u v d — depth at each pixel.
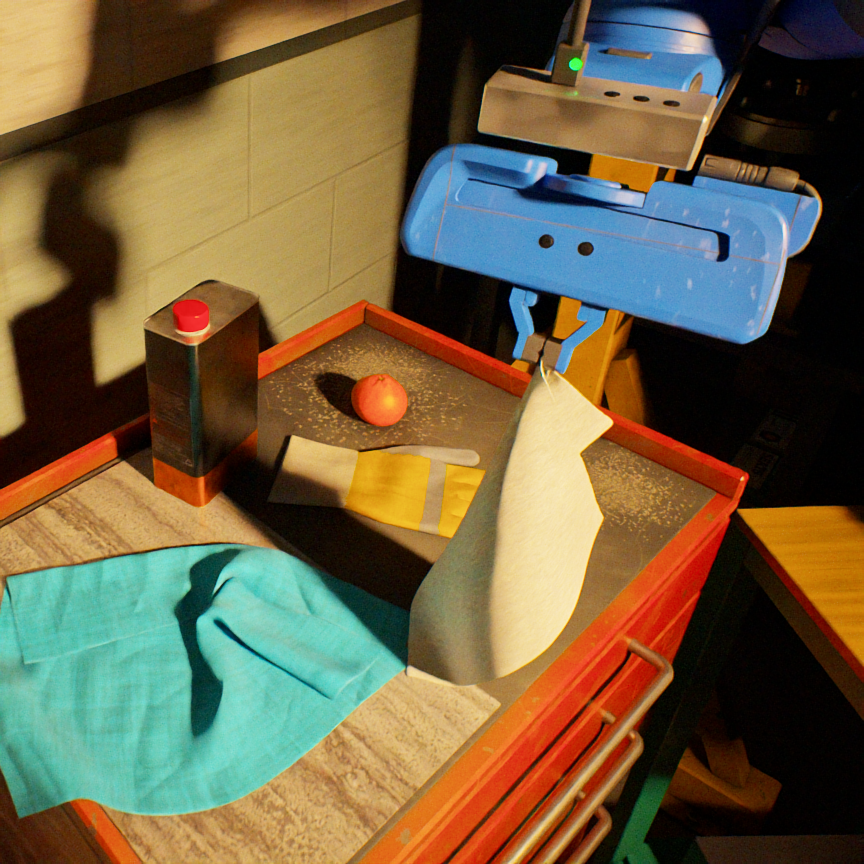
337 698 0.647
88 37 0.973
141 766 0.610
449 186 0.517
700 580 0.849
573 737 0.754
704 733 1.328
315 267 1.493
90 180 1.050
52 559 0.786
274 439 0.920
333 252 1.518
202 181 1.200
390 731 0.623
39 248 1.030
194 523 0.815
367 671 0.665
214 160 1.203
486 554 0.566
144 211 1.137
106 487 0.866
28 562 0.785
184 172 1.167
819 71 4.183
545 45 1.848
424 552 0.771
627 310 0.475
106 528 0.817
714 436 1.957
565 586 0.560
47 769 0.590
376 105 1.452
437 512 0.798
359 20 1.334
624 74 0.400
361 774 0.597
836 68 4.690
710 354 2.232
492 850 0.723
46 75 0.950
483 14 1.607
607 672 0.738
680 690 1.017
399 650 0.678
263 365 1.015
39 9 0.915
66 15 0.942
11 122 0.939
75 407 1.174
